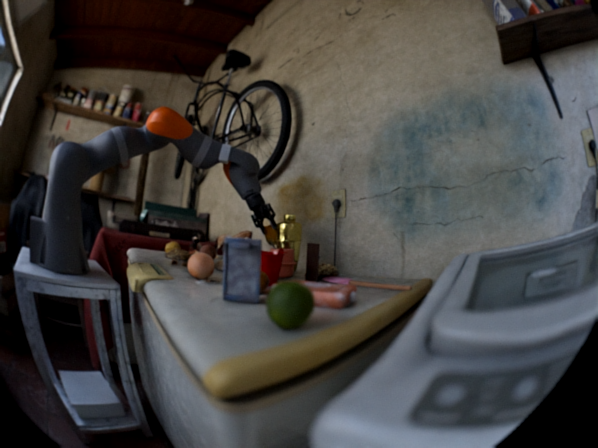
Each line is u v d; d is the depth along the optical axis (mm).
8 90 920
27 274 308
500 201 489
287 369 197
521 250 247
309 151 1239
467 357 103
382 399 100
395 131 866
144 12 1802
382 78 949
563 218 266
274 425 162
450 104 684
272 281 593
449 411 53
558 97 299
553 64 293
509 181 472
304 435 178
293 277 736
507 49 418
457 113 659
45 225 474
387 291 477
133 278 483
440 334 134
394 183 833
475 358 95
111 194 2192
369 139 962
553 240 181
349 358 259
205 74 3162
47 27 1158
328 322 315
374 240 846
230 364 181
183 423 227
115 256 1036
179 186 2760
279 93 1329
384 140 902
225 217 1819
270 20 1971
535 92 387
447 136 685
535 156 395
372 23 1027
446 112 696
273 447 145
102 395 374
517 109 458
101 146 695
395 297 412
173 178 2730
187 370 211
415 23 819
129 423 329
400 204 795
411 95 825
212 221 1997
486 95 562
